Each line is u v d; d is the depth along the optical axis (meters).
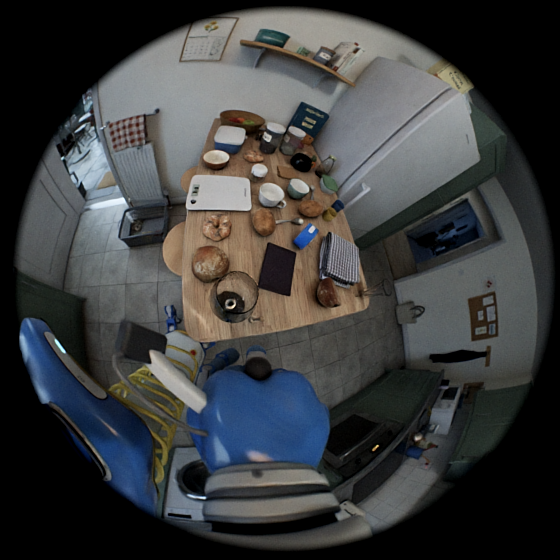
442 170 0.449
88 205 0.739
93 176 0.755
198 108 0.494
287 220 0.539
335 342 1.561
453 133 0.206
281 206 0.528
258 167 0.501
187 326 0.341
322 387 1.358
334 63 0.243
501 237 0.613
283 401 0.067
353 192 0.716
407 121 0.296
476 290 1.046
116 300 0.830
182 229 0.645
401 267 2.666
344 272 0.520
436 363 1.500
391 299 2.208
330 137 0.712
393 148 0.412
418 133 0.298
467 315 1.156
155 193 0.968
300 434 0.052
